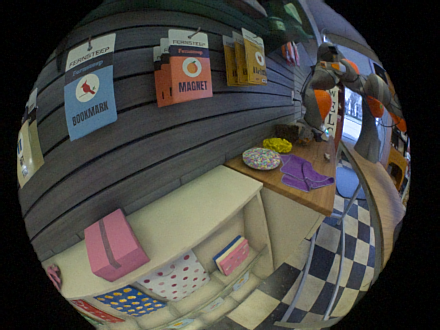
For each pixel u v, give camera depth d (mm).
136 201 329
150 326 169
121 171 267
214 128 430
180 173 396
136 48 179
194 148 405
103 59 86
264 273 570
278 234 447
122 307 164
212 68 337
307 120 522
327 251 686
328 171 408
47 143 94
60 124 115
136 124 260
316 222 306
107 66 98
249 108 524
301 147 617
